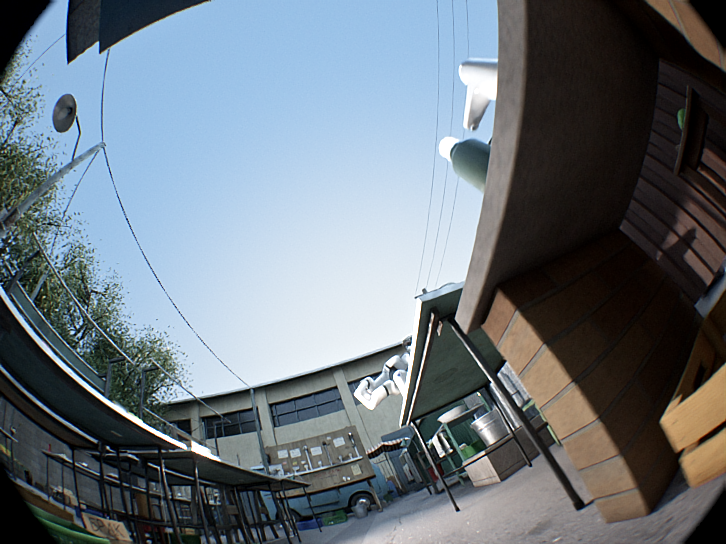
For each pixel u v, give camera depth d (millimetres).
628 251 497
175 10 541
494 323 477
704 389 88
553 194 357
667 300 360
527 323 386
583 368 307
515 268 445
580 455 268
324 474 4094
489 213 372
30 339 281
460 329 766
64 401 457
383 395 1709
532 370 388
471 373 1366
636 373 271
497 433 1749
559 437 322
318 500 4608
